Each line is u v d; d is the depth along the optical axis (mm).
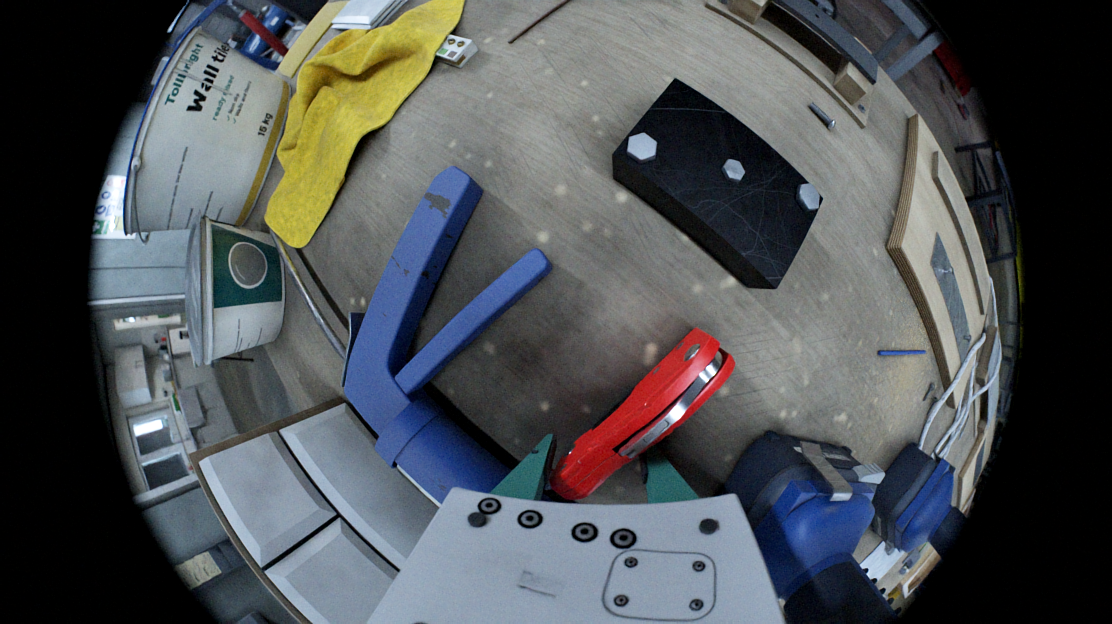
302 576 61
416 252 155
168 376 1194
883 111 101
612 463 130
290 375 233
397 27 150
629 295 160
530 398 174
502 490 113
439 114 179
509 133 169
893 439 112
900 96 88
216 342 139
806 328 137
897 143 101
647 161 121
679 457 157
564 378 169
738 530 58
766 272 113
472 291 178
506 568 56
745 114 138
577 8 155
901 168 104
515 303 173
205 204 161
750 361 147
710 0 127
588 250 163
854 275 127
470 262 178
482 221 175
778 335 142
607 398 165
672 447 158
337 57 154
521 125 168
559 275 167
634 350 160
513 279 148
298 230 202
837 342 132
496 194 173
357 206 197
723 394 151
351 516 124
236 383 1902
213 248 131
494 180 173
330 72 178
